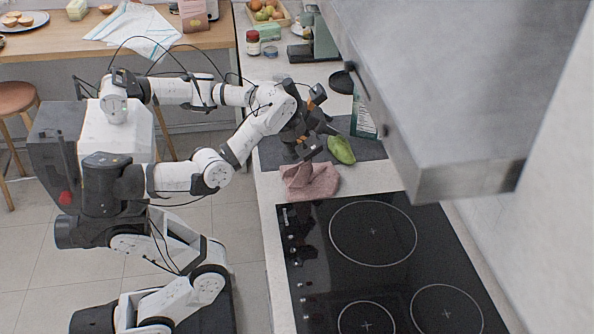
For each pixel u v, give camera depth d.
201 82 1.589
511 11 0.628
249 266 2.439
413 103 0.614
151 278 2.379
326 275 1.296
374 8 0.809
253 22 2.505
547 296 0.530
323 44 2.166
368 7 0.823
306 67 2.190
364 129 1.744
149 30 2.417
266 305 2.264
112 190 1.135
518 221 0.572
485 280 1.294
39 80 2.900
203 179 1.238
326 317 1.198
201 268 1.678
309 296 1.244
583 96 0.445
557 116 0.484
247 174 2.982
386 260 1.336
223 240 2.570
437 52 0.646
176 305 1.807
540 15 0.630
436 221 1.451
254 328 2.172
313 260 1.334
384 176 1.616
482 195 0.588
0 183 2.605
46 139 1.203
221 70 3.051
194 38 2.367
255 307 2.256
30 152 1.203
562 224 0.492
